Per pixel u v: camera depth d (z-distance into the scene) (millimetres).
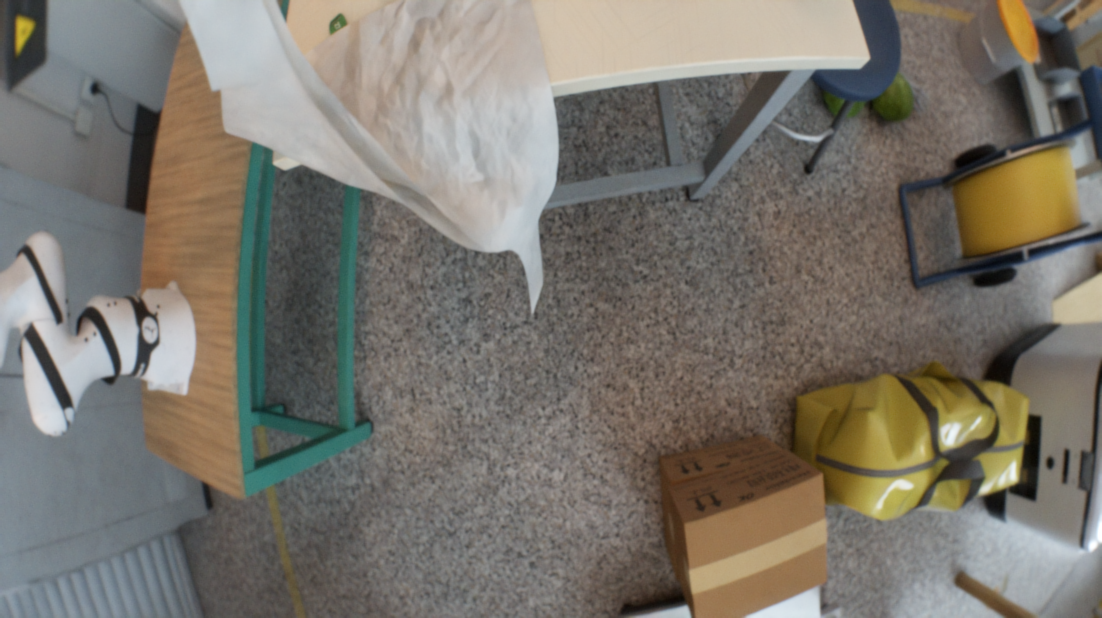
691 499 791
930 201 1134
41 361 179
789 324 1096
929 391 832
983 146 986
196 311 546
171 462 515
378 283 1104
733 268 1111
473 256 1112
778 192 1132
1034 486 783
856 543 1028
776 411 1073
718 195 1130
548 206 944
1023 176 637
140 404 754
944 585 996
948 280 1108
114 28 645
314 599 999
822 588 1015
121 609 530
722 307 1101
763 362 1086
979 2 1233
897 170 1143
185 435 522
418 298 1100
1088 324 786
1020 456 723
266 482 594
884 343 1090
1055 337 884
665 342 1092
